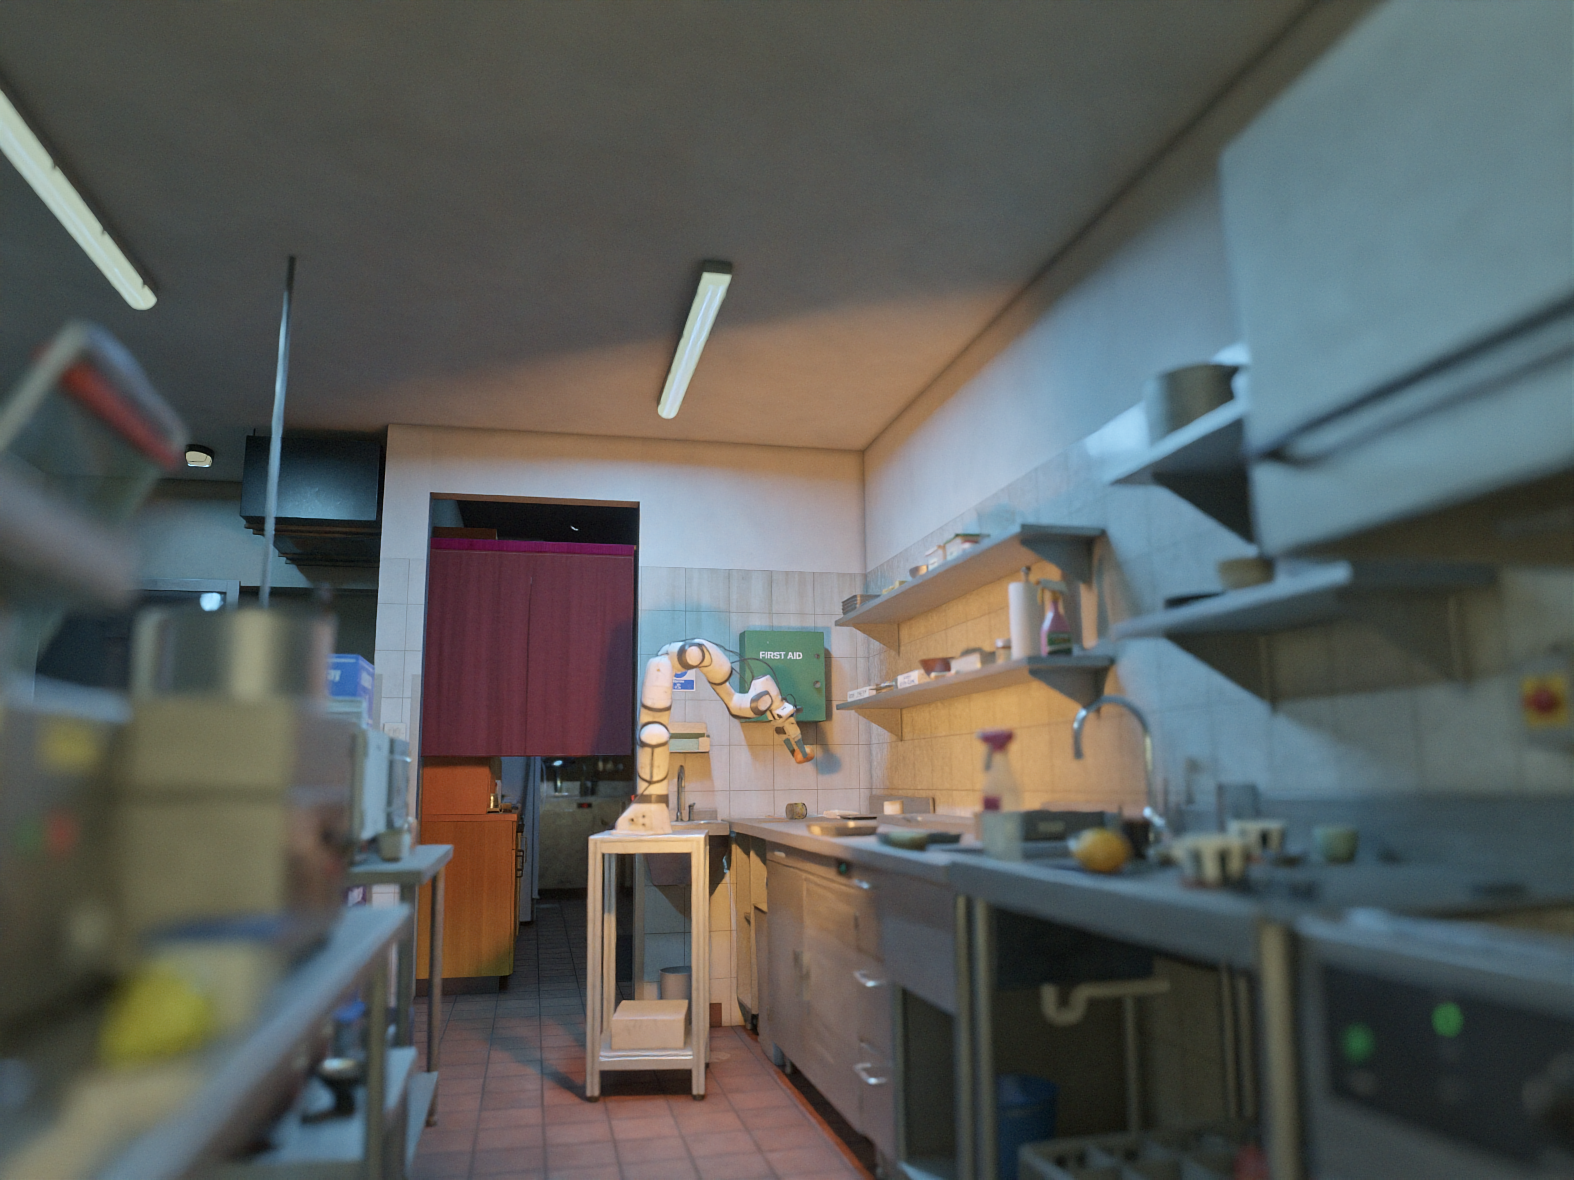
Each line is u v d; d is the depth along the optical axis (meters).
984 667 3.049
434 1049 3.239
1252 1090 2.118
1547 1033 0.882
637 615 4.801
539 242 3.089
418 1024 4.571
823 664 4.750
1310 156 1.205
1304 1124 2.064
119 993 0.991
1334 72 1.166
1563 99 0.888
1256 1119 2.108
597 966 3.526
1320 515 1.181
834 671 4.915
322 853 1.191
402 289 3.365
